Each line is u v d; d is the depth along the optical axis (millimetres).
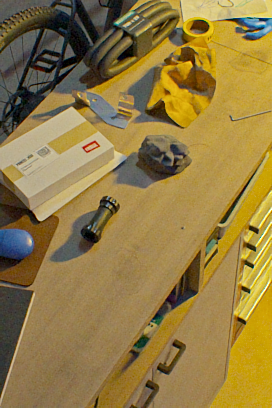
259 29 2198
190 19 2189
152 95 2018
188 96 2043
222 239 2020
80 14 2980
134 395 1826
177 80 2052
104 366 1609
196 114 2007
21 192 1804
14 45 3704
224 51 2149
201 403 2467
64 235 1801
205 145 1952
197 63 2042
